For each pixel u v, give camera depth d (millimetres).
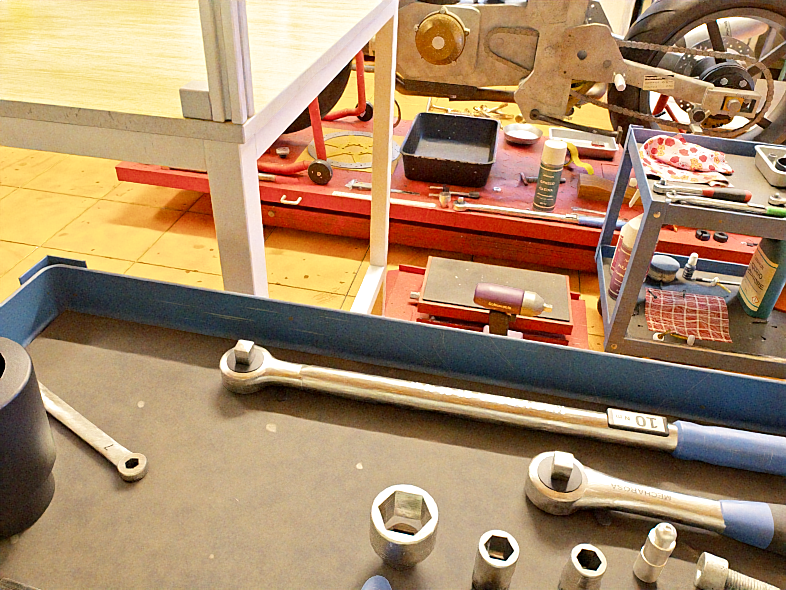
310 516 318
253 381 377
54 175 2368
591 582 272
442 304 1622
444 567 298
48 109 587
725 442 343
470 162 1895
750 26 1864
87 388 384
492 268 1762
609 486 320
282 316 413
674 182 1352
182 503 321
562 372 391
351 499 327
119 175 2008
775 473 345
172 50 744
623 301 1326
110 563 292
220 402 380
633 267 1276
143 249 1969
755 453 340
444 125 2242
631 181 1511
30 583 282
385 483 336
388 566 297
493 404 363
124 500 321
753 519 304
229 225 634
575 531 317
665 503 313
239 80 535
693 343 1434
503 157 2170
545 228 1800
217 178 605
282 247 2010
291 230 2100
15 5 917
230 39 514
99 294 438
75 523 308
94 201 2212
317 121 1838
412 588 289
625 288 1307
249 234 638
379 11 1027
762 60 1739
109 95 608
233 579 289
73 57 709
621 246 1501
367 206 1882
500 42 1780
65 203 2193
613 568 301
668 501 313
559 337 1630
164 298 427
